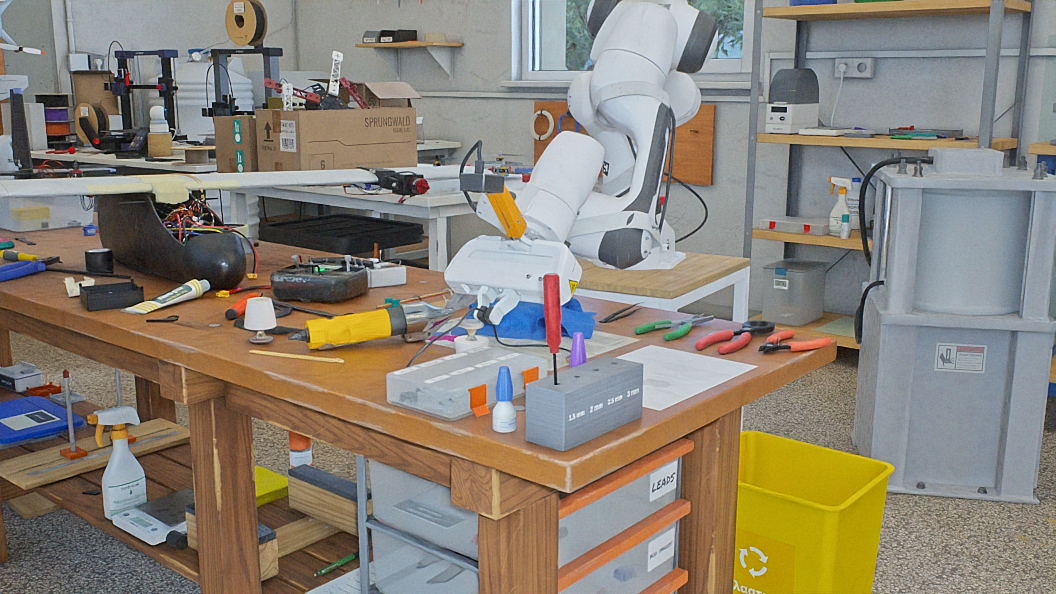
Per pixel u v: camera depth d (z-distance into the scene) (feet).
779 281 13.257
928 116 12.914
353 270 5.820
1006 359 8.743
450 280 4.575
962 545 7.924
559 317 3.367
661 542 4.855
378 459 4.338
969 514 8.489
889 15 12.512
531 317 4.995
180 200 6.341
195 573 5.890
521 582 3.788
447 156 18.072
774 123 12.951
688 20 5.319
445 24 18.043
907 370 8.733
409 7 18.553
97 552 7.778
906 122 13.104
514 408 3.563
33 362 12.966
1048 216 8.262
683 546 5.076
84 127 16.004
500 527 3.810
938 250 8.639
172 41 18.689
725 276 6.649
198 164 13.229
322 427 4.560
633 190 4.801
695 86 6.502
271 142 11.361
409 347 4.669
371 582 5.764
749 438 6.435
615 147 6.453
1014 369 8.550
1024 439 8.647
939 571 7.504
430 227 9.974
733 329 5.016
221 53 14.756
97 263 6.393
